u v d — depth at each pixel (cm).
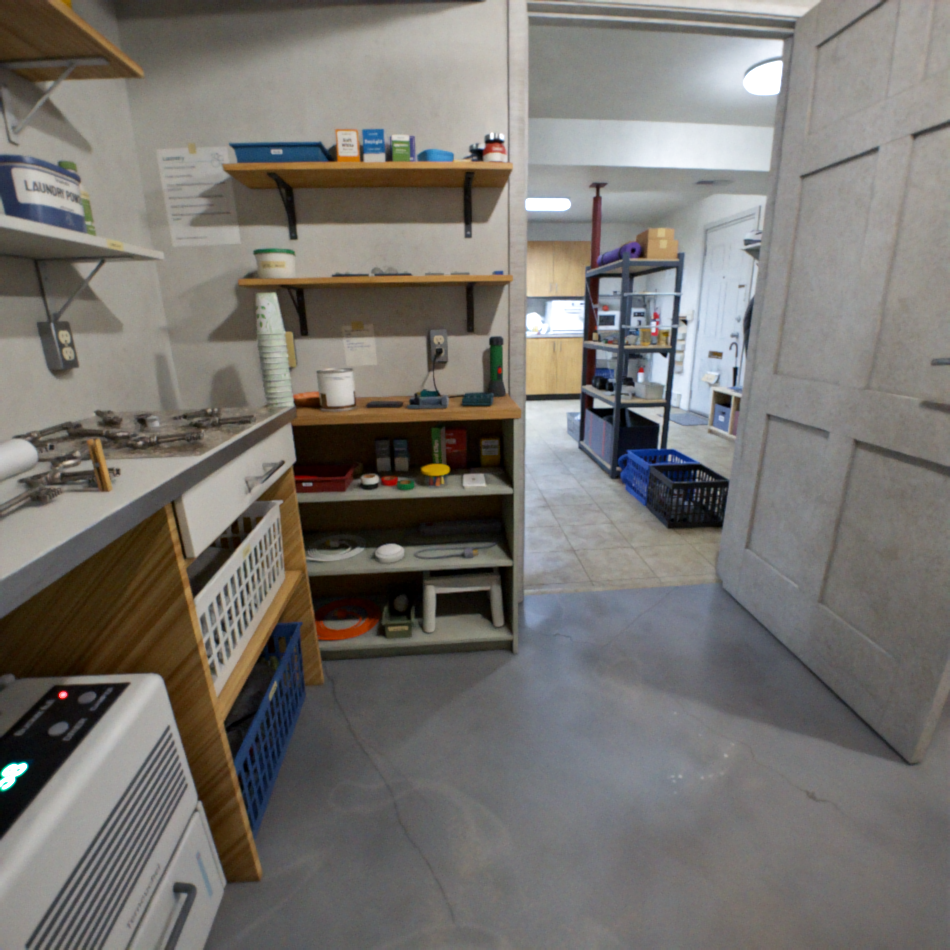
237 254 152.8
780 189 158.3
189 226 149.0
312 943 87.4
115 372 131.2
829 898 92.3
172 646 79.6
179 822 77.4
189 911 71.6
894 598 125.5
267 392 137.0
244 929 89.4
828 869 97.6
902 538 122.6
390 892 96.1
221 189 146.7
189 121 140.6
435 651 168.3
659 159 331.2
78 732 63.3
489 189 153.4
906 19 109.9
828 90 136.9
